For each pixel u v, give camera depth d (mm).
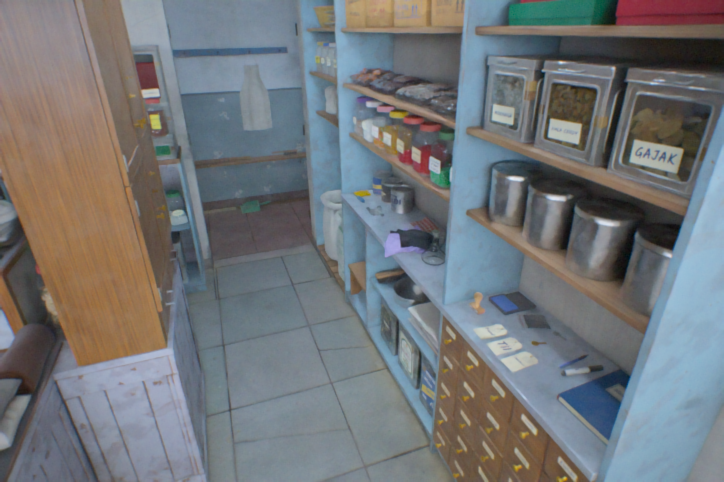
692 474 1190
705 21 744
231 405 2331
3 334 1535
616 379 1287
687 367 934
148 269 1435
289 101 4656
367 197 2746
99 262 1370
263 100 4510
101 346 1487
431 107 1656
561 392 1244
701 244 763
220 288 3380
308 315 3050
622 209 1071
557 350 1437
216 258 3823
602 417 1163
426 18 1576
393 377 2502
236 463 2021
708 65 886
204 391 2392
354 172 2779
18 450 1192
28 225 1261
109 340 1488
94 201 1293
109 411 1606
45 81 1135
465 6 1243
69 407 1536
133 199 1330
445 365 1742
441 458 2024
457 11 1377
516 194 1345
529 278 1714
